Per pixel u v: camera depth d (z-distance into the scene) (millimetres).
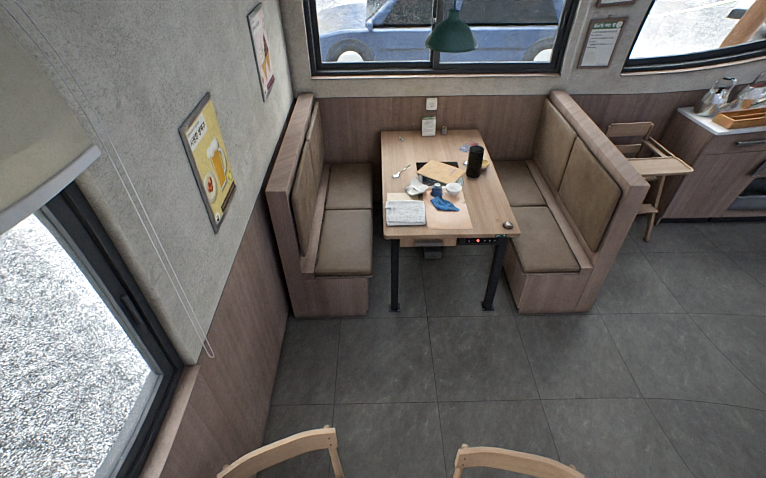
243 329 1933
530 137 3429
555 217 2945
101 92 969
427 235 2364
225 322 1712
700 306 2887
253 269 2098
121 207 1029
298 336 2716
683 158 3217
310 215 2598
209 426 1531
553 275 2600
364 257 2641
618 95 3201
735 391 2445
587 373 2498
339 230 2847
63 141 833
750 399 2421
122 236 1045
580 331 2730
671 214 3438
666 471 2118
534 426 2260
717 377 2498
